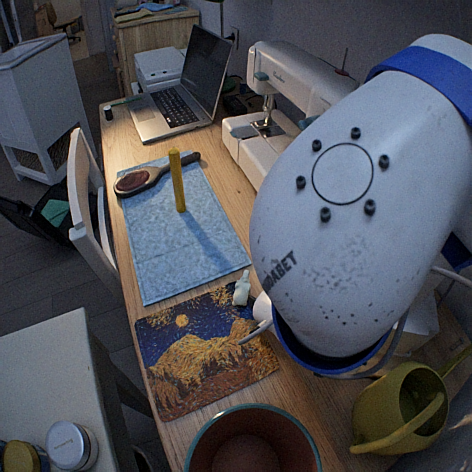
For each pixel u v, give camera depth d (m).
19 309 1.166
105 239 0.589
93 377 0.350
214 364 0.393
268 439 0.312
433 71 0.078
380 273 0.076
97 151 1.984
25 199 1.653
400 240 0.073
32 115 1.258
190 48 0.861
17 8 1.551
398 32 0.404
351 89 0.371
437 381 0.284
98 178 0.674
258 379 0.382
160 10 1.274
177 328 0.425
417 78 0.081
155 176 0.618
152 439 0.901
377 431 0.273
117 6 1.480
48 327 0.387
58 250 1.406
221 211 0.578
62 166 1.673
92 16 3.273
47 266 1.338
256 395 0.369
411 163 0.072
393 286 0.077
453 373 0.373
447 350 0.400
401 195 0.072
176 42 1.292
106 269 0.467
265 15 0.775
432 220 0.072
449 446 0.247
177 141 0.740
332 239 0.078
